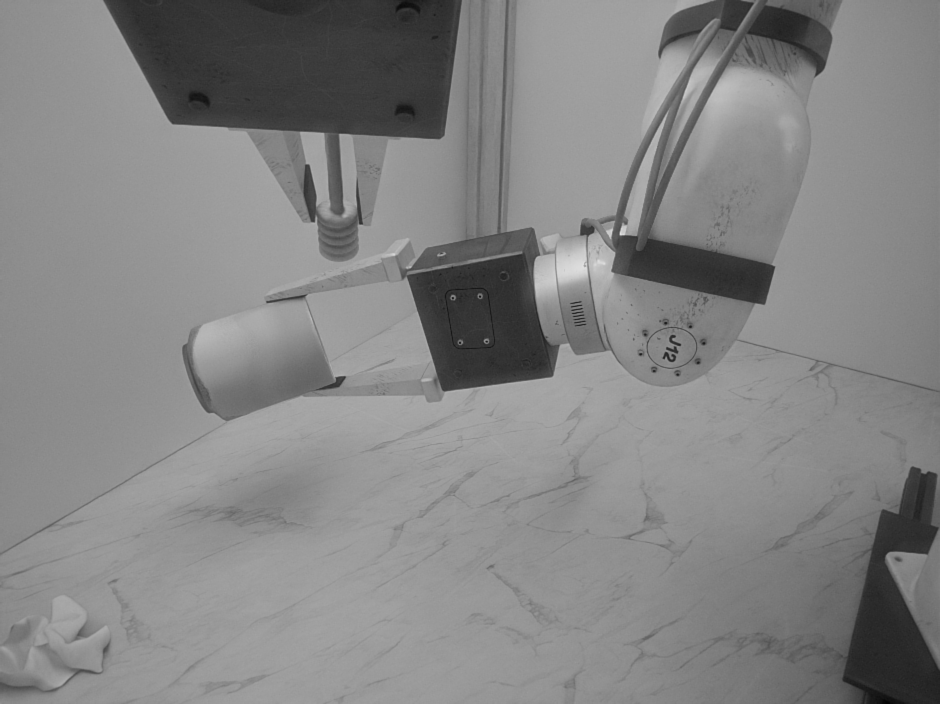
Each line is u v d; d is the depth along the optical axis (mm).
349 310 808
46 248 508
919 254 729
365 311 833
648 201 362
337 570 532
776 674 460
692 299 381
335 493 608
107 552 544
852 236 756
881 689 422
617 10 794
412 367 545
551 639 481
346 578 525
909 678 428
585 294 445
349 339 822
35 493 551
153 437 629
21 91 467
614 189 876
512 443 675
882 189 725
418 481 624
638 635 485
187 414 654
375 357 814
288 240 701
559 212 928
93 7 491
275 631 483
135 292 576
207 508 589
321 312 769
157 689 444
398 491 612
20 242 492
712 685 453
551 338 475
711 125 343
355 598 509
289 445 666
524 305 468
